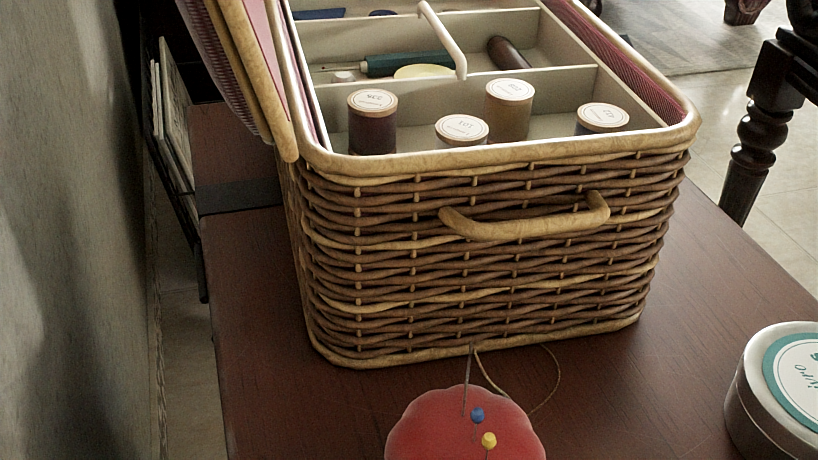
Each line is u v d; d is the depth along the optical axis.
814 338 0.358
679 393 0.375
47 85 0.555
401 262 0.338
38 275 0.442
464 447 0.288
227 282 0.428
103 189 0.759
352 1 0.533
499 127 0.383
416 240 0.334
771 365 0.343
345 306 0.351
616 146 0.326
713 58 1.867
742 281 0.446
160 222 1.257
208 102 1.201
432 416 0.300
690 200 0.513
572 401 0.368
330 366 0.380
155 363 0.910
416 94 0.397
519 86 0.384
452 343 0.379
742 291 0.439
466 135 0.342
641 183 0.343
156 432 0.830
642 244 0.373
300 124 0.325
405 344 0.371
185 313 1.086
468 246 0.342
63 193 0.553
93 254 0.641
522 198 0.331
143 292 0.975
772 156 1.046
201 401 0.960
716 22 2.062
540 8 0.481
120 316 0.742
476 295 0.362
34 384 0.398
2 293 0.366
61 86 0.612
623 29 1.996
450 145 0.343
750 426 0.336
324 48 0.461
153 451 0.810
